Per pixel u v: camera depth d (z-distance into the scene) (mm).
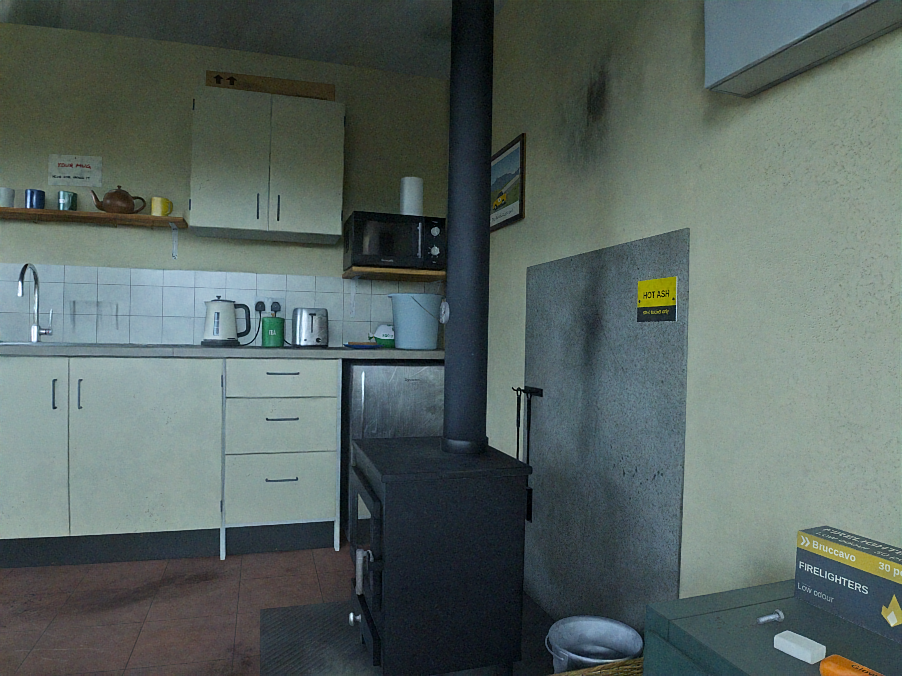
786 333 1142
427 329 2848
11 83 2689
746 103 1243
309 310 2780
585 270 1859
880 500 948
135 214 2704
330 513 2614
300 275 3109
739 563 1242
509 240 2481
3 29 2671
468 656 1485
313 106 2831
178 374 2414
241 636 1854
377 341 3108
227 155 2714
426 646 1450
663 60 1514
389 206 3269
